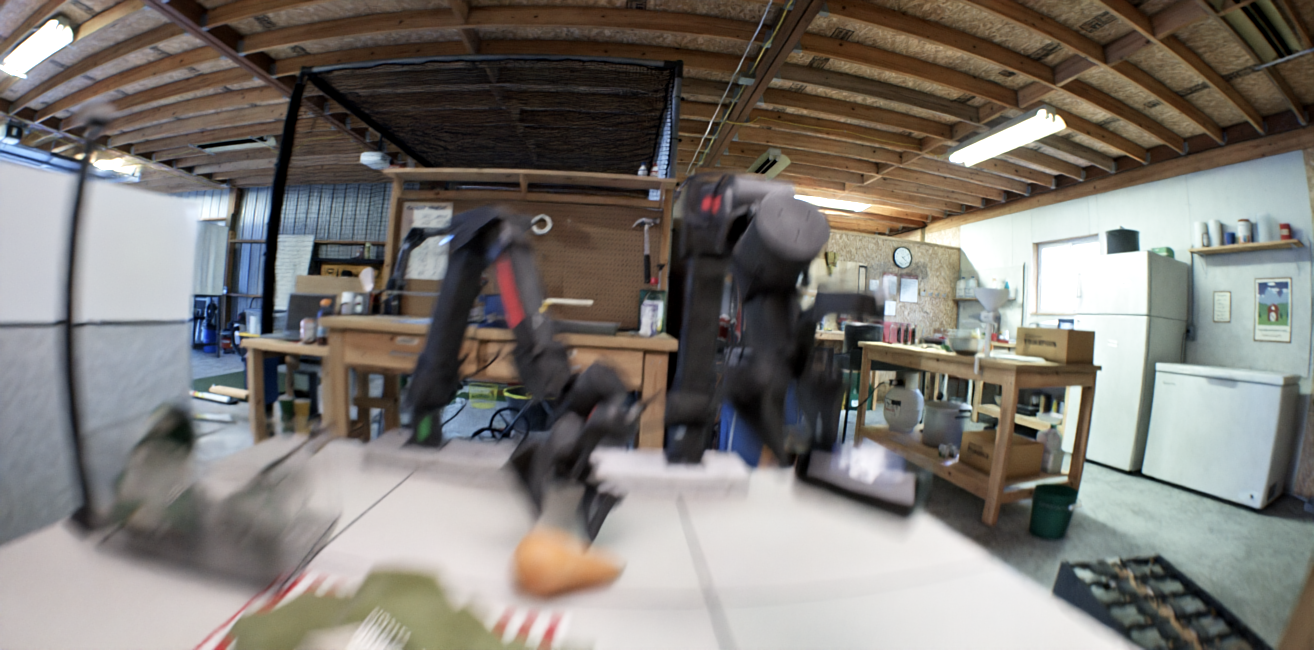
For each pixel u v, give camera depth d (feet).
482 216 2.222
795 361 1.389
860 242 19.463
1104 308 9.823
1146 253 8.431
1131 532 5.684
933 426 9.931
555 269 7.990
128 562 0.872
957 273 19.992
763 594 1.571
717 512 2.345
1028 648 1.066
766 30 8.509
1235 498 5.363
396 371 5.898
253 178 18.752
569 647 1.196
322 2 6.396
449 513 2.014
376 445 2.445
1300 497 4.243
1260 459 4.926
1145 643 2.594
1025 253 15.787
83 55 5.186
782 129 14.149
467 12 7.873
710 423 2.697
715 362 1.240
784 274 1.318
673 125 8.471
